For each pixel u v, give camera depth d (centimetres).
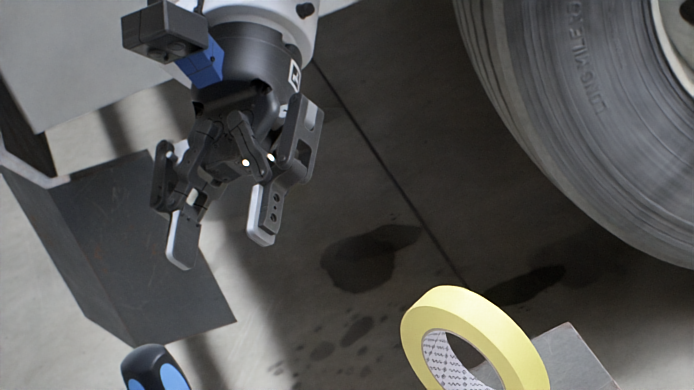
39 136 230.0
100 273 240.9
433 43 406.8
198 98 127.5
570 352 138.4
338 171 372.1
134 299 243.5
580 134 254.3
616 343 290.6
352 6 439.4
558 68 248.0
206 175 391.2
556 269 314.3
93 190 233.7
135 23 121.3
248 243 360.0
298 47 130.7
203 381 323.6
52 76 221.0
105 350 344.3
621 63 251.3
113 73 223.1
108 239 238.0
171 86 436.7
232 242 362.5
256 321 334.4
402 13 426.0
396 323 317.7
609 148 256.7
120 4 219.3
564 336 140.4
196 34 122.1
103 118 434.6
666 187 262.7
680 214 266.0
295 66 128.3
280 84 126.2
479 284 318.9
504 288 315.0
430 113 379.3
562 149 255.1
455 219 340.2
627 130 256.1
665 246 269.0
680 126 259.7
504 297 312.6
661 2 257.3
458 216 340.7
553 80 249.2
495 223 334.0
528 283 313.7
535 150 256.6
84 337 351.1
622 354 287.7
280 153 121.6
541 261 318.1
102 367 339.5
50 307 365.8
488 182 347.4
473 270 323.3
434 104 382.1
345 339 319.0
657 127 258.0
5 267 387.1
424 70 397.1
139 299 243.6
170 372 112.8
